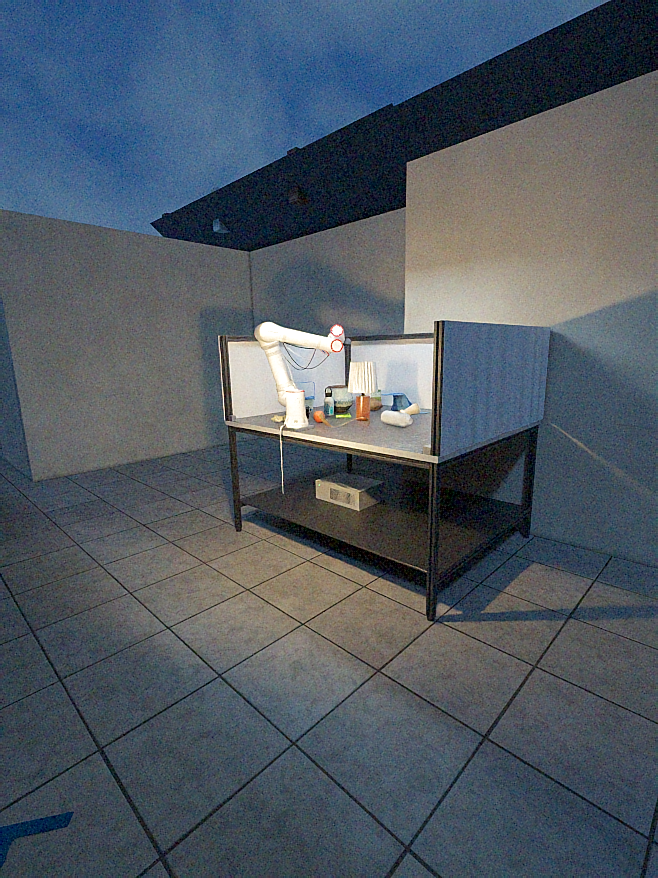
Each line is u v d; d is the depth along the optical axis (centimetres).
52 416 457.0
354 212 1542.3
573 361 266.8
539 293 273.9
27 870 111.4
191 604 227.3
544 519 294.7
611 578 244.1
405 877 108.2
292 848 115.0
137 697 166.5
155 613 220.1
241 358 306.8
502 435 238.6
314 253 517.3
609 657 182.6
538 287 273.8
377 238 452.3
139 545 298.6
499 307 292.6
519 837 116.5
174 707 161.7
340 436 238.1
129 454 519.6
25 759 141.9
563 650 187.4
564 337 268.1
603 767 135.3
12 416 473.2
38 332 438.6
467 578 247.7
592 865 109.9
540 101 1001.9
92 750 144.6
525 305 280.9
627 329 245.2
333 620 211.5
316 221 1663.0
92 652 192.2
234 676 176.2
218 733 150.1
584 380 264.3
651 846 113.8
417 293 334.0
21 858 114.0
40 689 171.8
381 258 452.9
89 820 123.0
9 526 336.9
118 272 484.8
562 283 264.1
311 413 326.9
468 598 227.5
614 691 164.7
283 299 568.6
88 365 475.3
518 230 276.5
